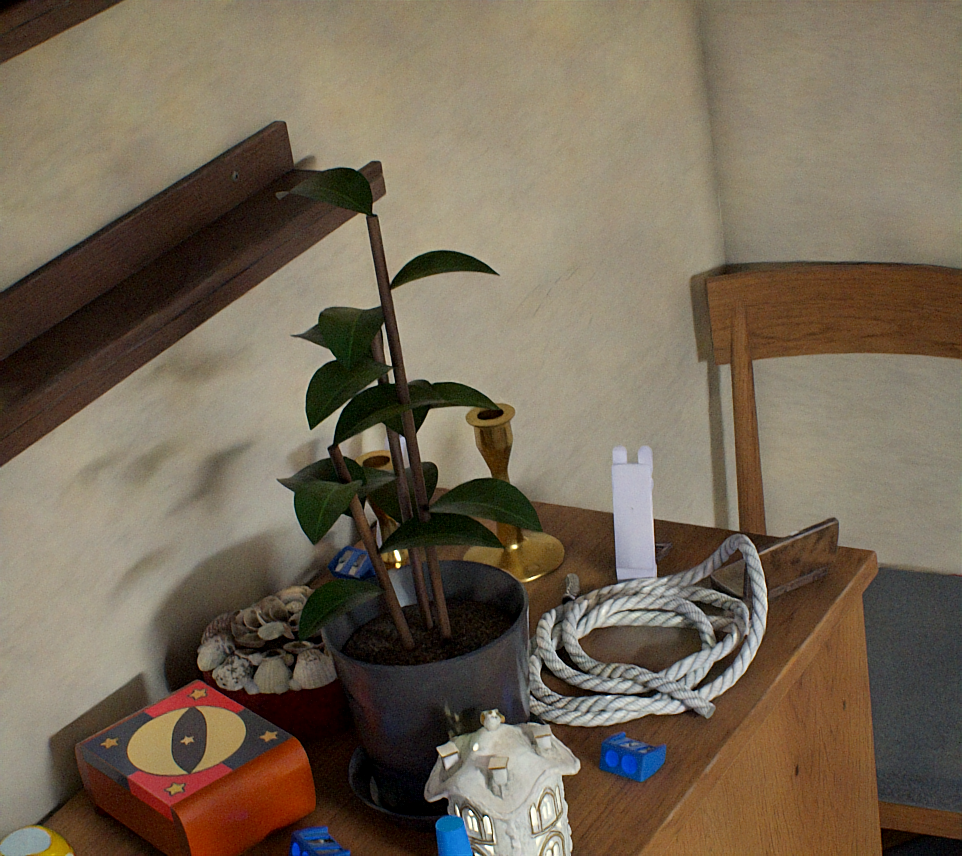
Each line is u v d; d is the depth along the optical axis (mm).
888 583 2579
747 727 1772
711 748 1742
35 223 1711
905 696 2379
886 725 2338
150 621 1881
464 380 2253
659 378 2608
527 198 2316
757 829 1844
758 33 2562
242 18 1892
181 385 1881
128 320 1715
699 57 2604
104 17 1748
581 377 2453
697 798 1709
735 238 2699
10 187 1683
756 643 1821
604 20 2409
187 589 1918
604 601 1928
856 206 2600
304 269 2007
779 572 1891
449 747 1599
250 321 1950
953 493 2707
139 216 1794
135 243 1793
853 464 2760
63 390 1608
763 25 2555
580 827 1678
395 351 1588
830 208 2618
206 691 1791
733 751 1755
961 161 2509
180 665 1921
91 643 1820
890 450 2724
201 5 1845
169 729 1750
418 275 1566
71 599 1794
